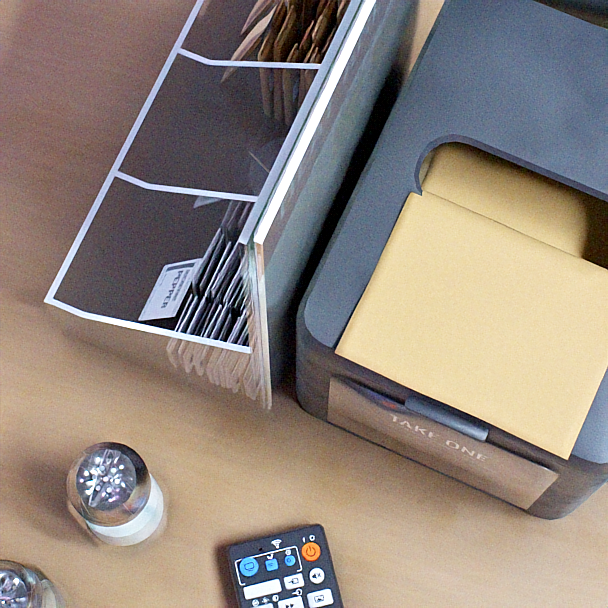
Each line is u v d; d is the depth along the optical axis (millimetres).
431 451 754
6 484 799
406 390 671
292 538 775
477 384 665
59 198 852
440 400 662
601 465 657
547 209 743
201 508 795
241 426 809
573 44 719
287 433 808
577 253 735
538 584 782
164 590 781
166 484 799
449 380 665
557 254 685
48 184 855
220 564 785
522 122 706
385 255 684
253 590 765
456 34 721
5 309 830
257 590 765
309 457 804
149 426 809
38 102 871
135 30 886
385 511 795
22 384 817
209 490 798
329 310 676
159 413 812
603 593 781
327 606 763
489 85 712
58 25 887
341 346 669
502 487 757
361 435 796
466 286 679
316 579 766
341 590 781
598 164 699
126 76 877
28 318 829
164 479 800
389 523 792
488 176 749
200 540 789
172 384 817
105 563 786
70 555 787
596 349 670
